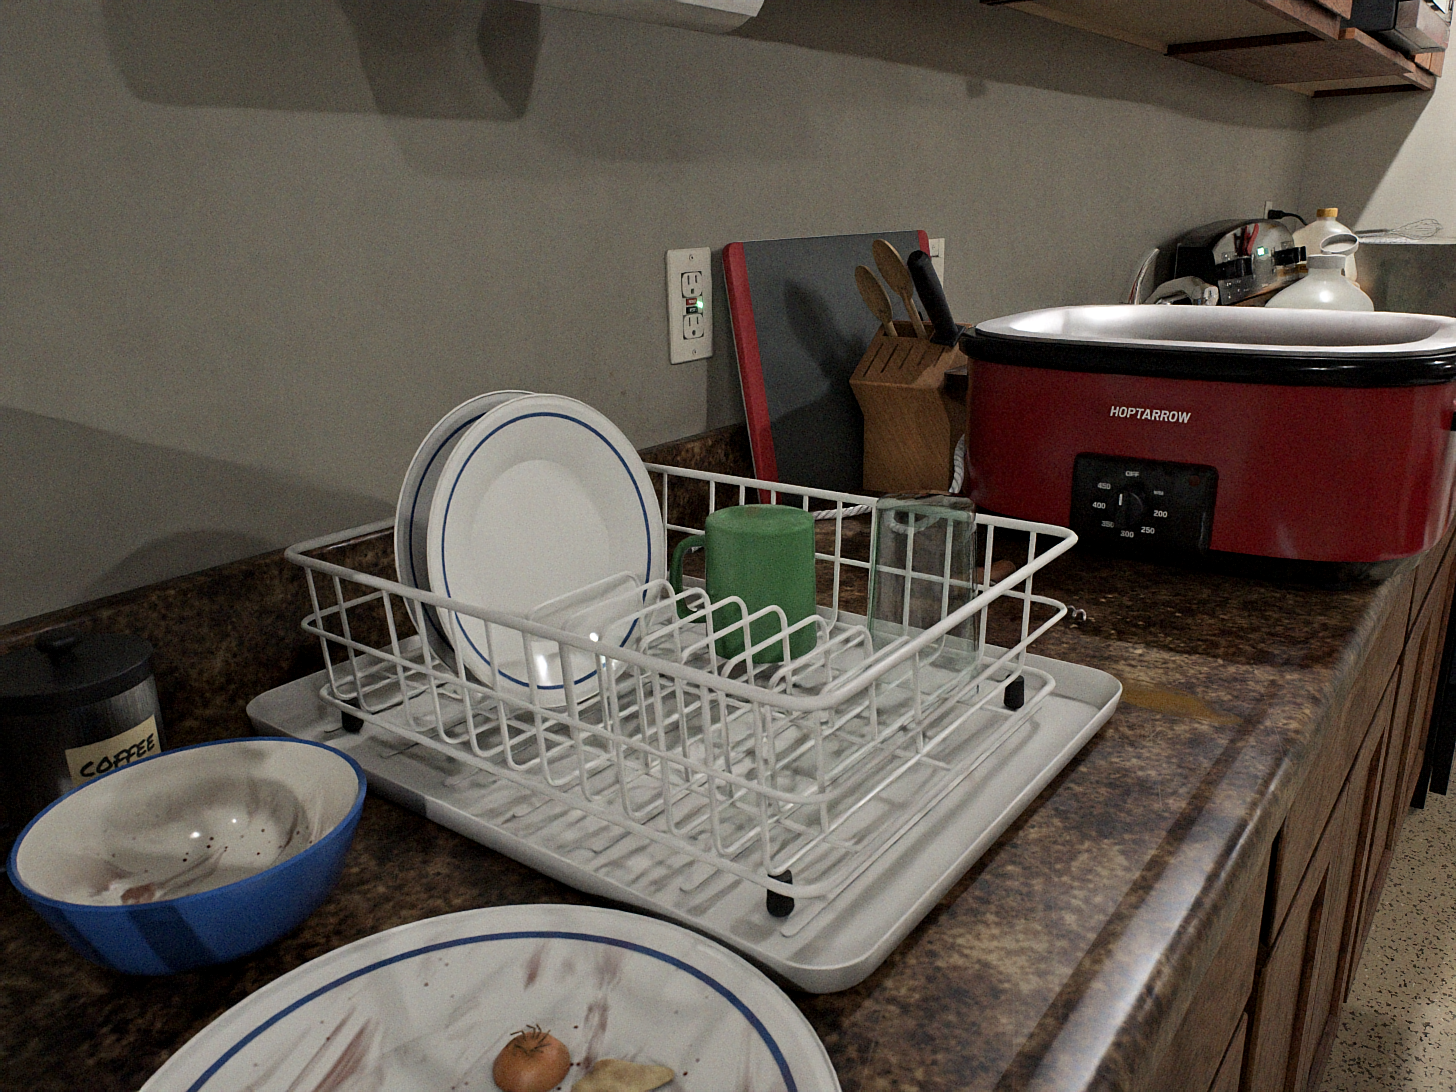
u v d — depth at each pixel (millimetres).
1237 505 937
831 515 1212
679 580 826
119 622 709
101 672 611
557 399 705
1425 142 3132
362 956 487
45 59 645
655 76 1052
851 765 677
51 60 648
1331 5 1838
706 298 1158
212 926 473
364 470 864
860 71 1330
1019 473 1056
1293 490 913
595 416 731
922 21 1426
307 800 591
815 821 619
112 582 724
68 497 694
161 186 708
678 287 1120
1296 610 918
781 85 1210
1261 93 2809
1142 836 600
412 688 806
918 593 980
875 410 1296
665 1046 448
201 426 755
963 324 1256
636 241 1067
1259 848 615
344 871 587
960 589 948
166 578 752
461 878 578
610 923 504
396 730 685
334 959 483
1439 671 2192
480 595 671
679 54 1073
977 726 726
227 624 768
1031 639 668
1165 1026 484
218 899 466
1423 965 1850
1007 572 987
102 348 696
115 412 708
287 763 597
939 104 1497
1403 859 2143
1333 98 3239
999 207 1697
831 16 1264
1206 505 940
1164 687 781
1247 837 601
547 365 1000
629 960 487
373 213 834
